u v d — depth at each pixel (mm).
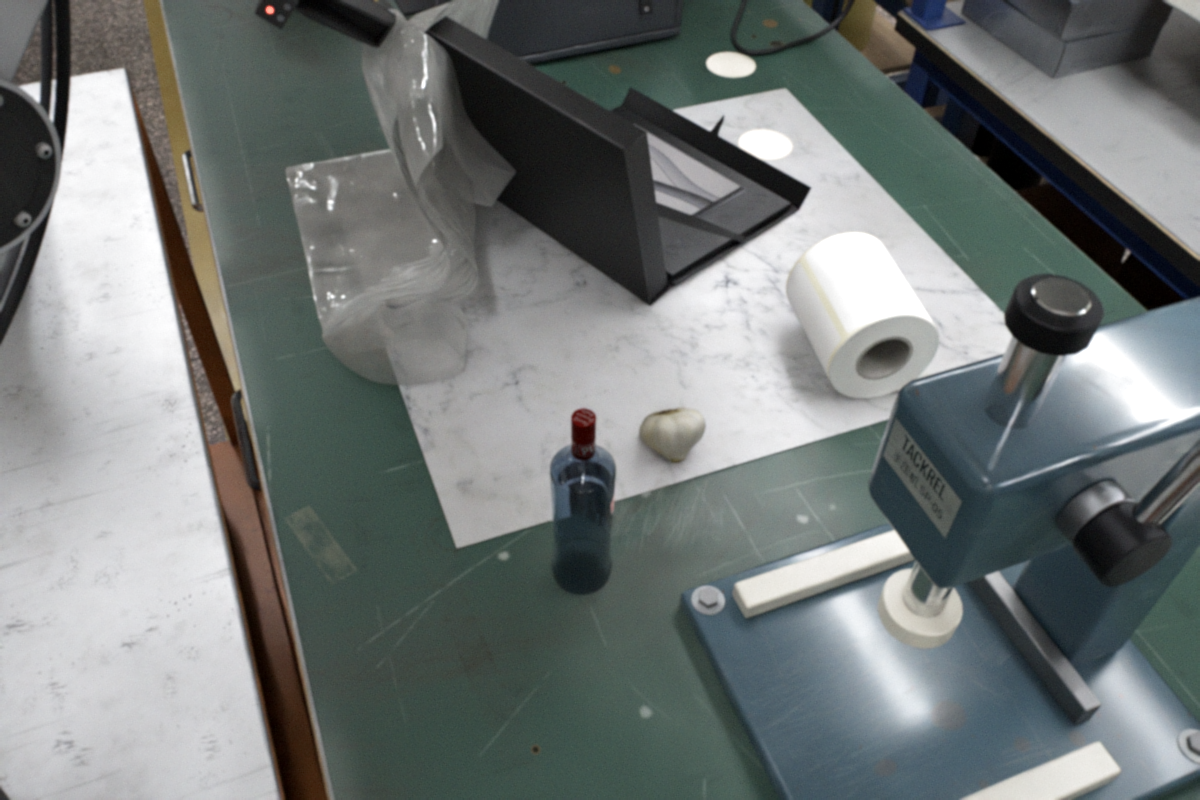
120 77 1069
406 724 621
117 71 1077
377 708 628
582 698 636
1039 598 637
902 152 1060
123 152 976
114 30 2732
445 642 660
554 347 847
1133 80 1193
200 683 605
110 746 578
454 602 681
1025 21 1205
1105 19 1166
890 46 2272
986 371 457
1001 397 427
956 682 632
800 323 835
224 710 594
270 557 1362
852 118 1103
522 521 726
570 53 1162
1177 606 692
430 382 817
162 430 739
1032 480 421
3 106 325
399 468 757
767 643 647
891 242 955
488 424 787
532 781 599
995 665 641
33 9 338
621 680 645
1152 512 424
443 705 630
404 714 626
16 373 774
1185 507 516
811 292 805
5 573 654
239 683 606
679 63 1174
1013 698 626
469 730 620
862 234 820
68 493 698
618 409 801
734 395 815
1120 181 1051
